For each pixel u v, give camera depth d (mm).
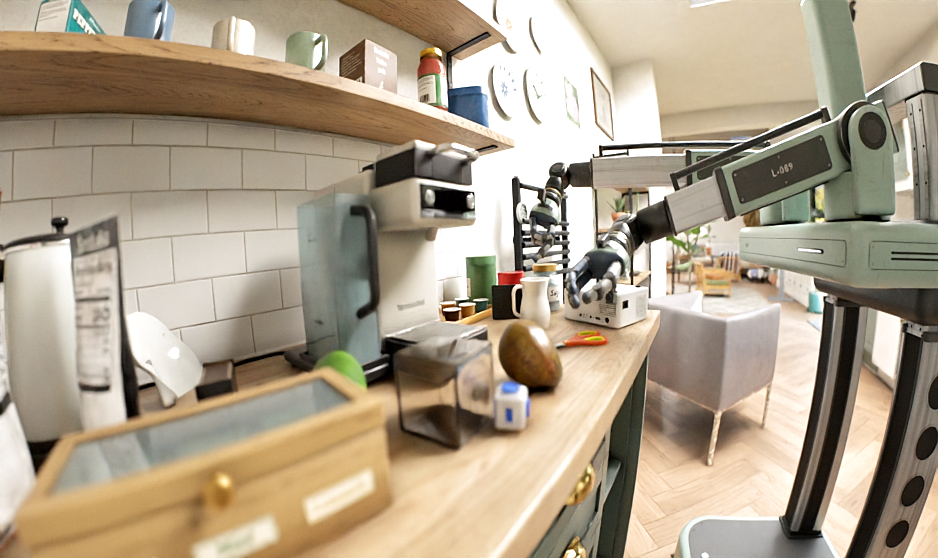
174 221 475
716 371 1391
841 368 564
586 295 498
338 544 189
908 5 795
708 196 521
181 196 483
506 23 1332
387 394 433
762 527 717
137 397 214
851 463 1003
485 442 313
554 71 1764
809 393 1761
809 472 615
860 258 287
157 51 290
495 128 1287
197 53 335
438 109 724
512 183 1269
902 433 294
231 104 484
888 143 257
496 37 949
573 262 1979
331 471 192
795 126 409
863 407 1347
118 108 356
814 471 606
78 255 198
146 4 291
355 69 640
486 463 279
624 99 2873
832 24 383
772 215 642
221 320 554
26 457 130
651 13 1988
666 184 790
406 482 258
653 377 1866
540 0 1643
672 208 569
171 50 305
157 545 110
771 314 1456
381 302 507
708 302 5239
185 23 444
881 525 296
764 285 6390
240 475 149
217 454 146
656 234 606
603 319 691
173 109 431
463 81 1122
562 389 414
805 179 391
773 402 1812
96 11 303
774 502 1037
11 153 226
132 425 158
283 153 642
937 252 205
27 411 160
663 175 776
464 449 303
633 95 2808
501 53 1317
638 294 693
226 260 560
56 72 211
